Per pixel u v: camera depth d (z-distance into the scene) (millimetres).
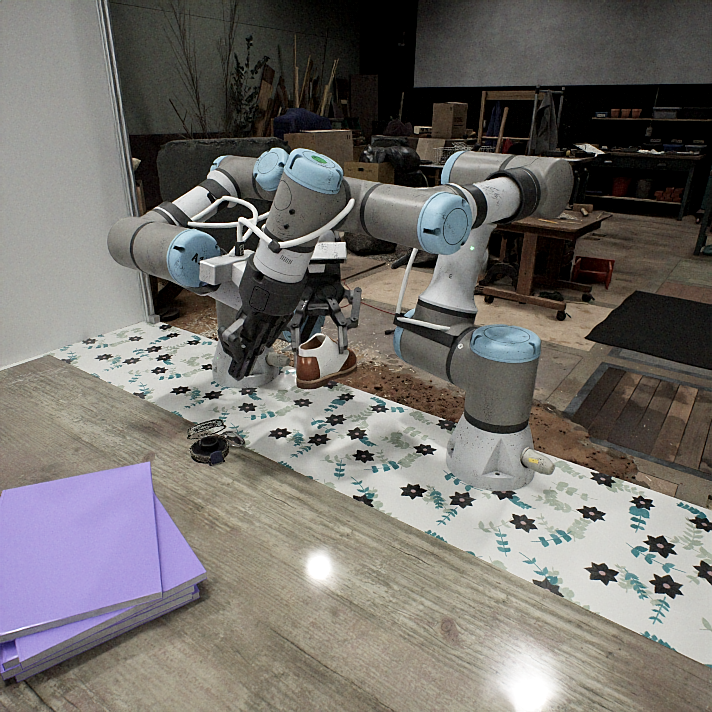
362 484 765
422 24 8955
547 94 6121
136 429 883
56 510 636
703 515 713
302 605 574
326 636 541
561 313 3713
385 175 6318
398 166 6292
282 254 619
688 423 2523
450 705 479
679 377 2958
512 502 733
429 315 789
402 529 679
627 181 7523
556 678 503
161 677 500
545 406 2650
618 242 5990
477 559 635
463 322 786
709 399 2735
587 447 2333
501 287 4189
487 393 722
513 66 8346
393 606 574
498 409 724
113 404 956
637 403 2690
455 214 559
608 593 596
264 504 719
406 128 7732
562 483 771
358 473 788
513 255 5176
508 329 745
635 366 3080
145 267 751
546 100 6093
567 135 8240
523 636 543
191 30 7006
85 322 1216
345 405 967
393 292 4277
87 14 1065
